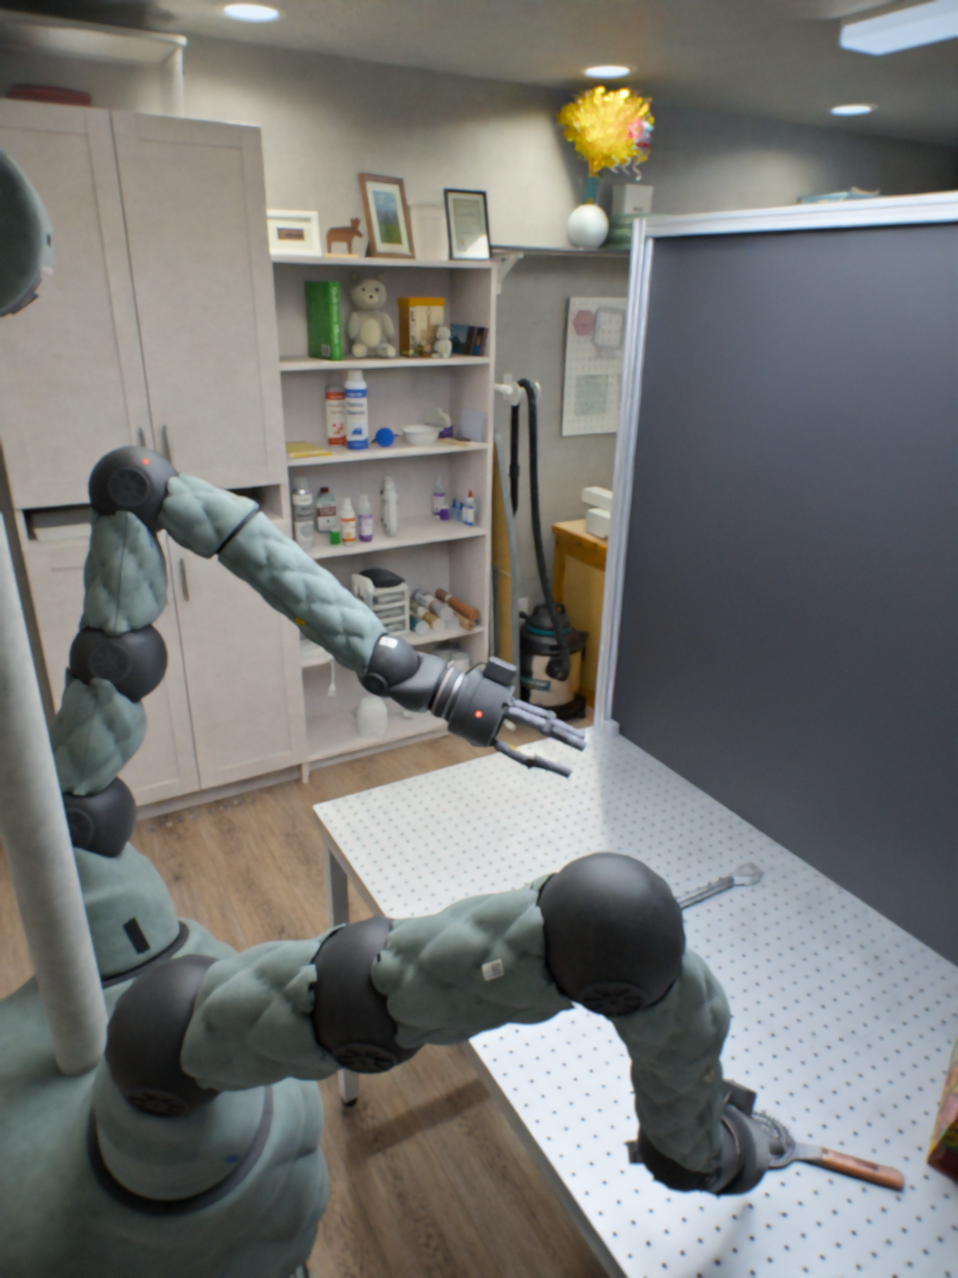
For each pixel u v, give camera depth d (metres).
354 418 2.838
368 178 2.645
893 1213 0.926
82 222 2.173
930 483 1.161
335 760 3.261
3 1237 0.709
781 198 3.757
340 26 2.365
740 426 1.436
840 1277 0.866
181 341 2.387
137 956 0.922
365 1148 1.820
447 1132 1.857
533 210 3.192
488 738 0.974
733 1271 0.869
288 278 2.825
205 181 2.278
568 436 3.635
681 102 3.269
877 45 2.230
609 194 3.328
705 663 1.617
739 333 1.401
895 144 3.981
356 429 2.852
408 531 3.167
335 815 1.599
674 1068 0.581
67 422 2.316
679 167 3.442
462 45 2.534
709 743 1.649
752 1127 0.831
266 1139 0.789
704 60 2.657
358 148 2.807
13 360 2.203
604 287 3.465
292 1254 0.887
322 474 3.125
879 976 1.245
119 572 0.904
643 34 2.393
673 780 1.730
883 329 1.180
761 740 1.526
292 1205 0.848
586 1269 1.603
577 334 3.455
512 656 3.396
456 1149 1.821
